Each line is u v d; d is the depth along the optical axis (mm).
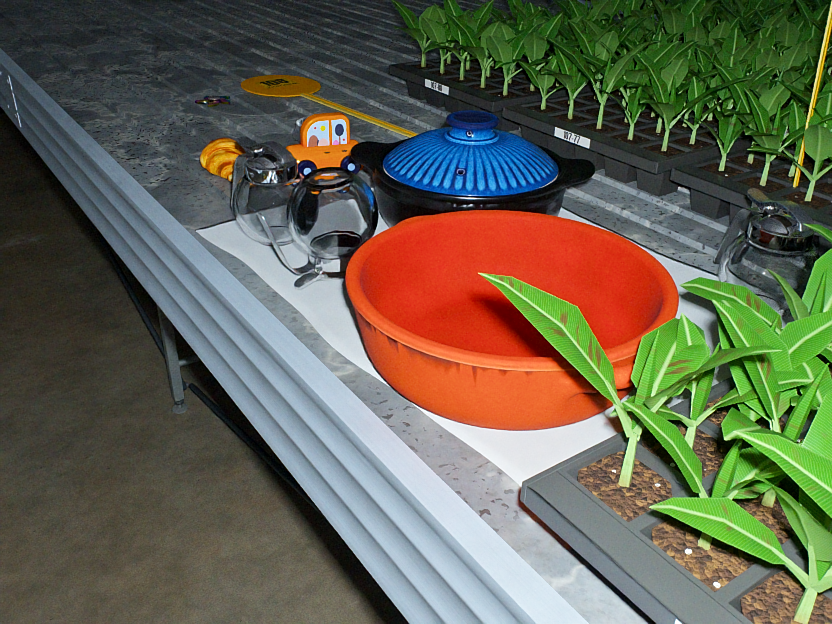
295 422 682
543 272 789
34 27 2026
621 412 461
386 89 1549
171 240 855
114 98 1446
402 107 1433
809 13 1400
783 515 464
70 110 1372
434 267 782
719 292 590
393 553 579
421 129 1316
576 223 760
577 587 485
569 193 1072
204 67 1676
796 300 527
